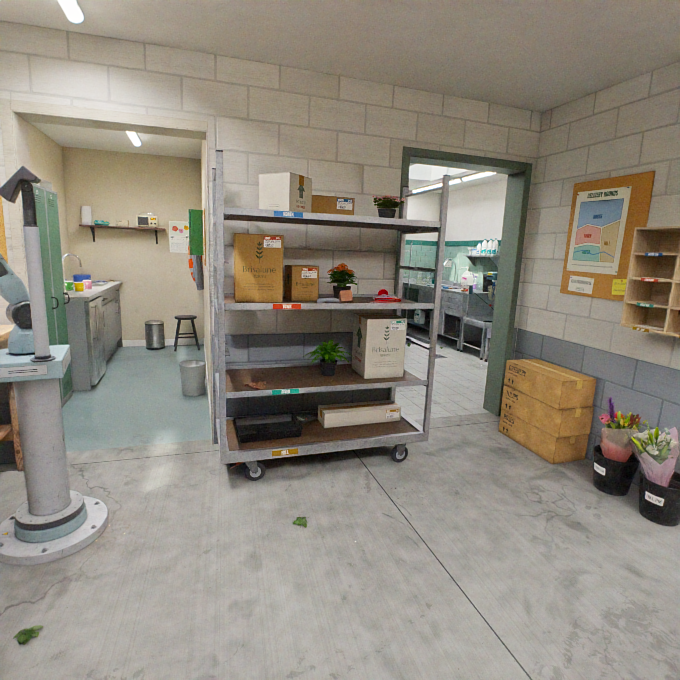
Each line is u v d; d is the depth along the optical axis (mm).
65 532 1968
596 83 2773
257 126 2746
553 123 3273
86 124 2556
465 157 3235
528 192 3470
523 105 3248
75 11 2041
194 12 2125
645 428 2649
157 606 1660
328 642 1537
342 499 2448
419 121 3077
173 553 1956
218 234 2211
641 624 1652
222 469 2726
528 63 2540
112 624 1568
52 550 1869
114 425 3315
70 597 1679
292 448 2578
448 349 6516
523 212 3492
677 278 2261
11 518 2063
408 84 2947
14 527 1942
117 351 5601
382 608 1697
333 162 2944
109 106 2473
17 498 2314
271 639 1540
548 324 3382
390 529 2195
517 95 3053
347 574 1873
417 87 2993
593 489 2649
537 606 1731
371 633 1581
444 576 1882
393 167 3085
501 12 2019
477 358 6007
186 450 2960
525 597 1776
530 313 3564
